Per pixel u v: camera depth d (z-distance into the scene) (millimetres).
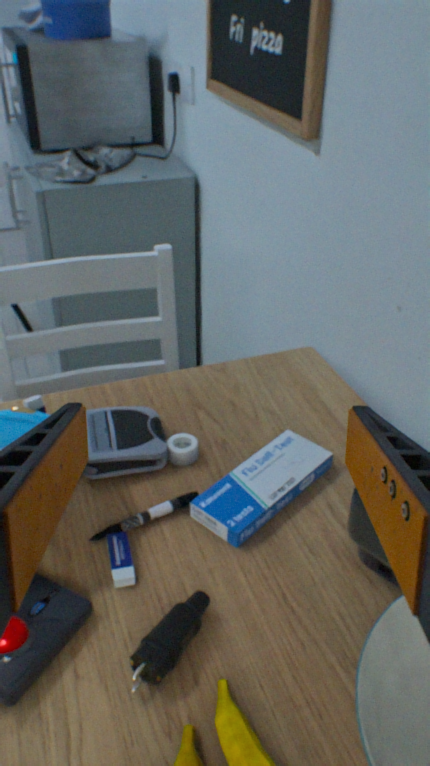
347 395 1022
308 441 886
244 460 887
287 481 818
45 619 647
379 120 890
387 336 971
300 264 1203
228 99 1319
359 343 1053
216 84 1366
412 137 830
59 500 138
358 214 984
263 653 643
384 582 718
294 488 814
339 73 961
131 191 1600
